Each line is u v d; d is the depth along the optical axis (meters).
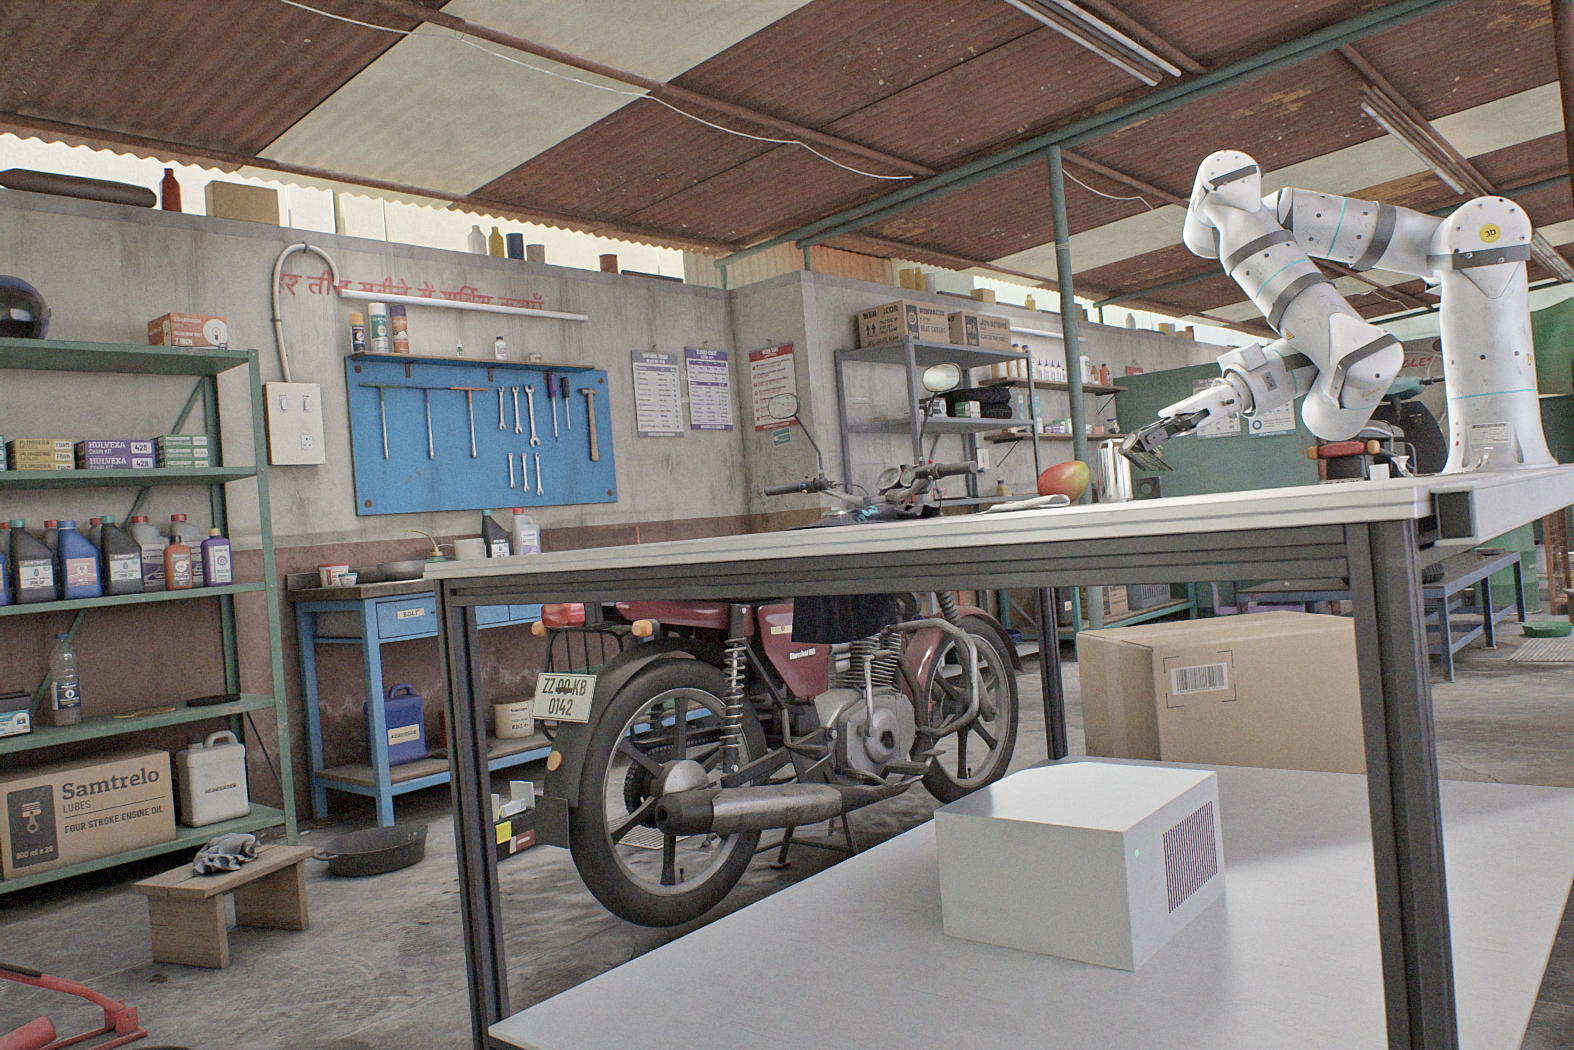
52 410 3.539
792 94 4.146
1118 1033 1.424
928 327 5.715
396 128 4.002
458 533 4.618
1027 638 6.626
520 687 4.788
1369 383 1.647
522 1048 1.556
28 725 3.215
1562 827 2.054
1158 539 0.937
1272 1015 1.432
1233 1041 1.374
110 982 2.543
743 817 2.428
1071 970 1.632
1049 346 7.519
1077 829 1.654
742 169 4.840
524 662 4.813
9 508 3.430
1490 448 1.516
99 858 3.228
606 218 5.314
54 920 3.051
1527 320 1.704
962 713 3.451
